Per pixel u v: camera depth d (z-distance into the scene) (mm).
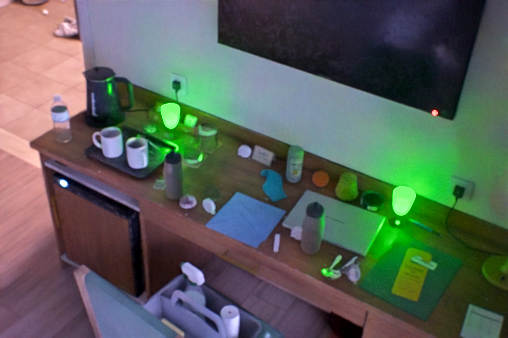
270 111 2570
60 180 2719
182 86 2757
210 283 3097
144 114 2860
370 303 2035
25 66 4718
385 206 2418
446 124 2170
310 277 2118
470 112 2100
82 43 2978
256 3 2270
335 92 2352
